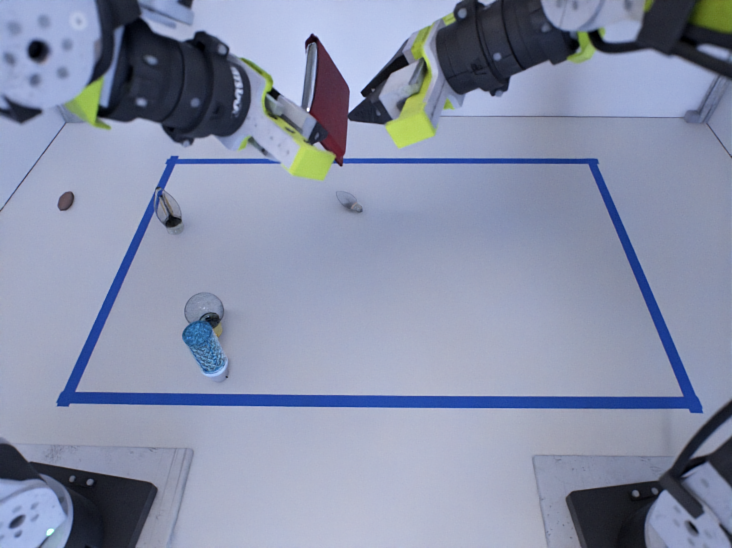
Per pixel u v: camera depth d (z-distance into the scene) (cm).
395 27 81.0
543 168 83.0
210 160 85.9
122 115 29.6
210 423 54.8
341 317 63.9
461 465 51.4
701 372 57.9
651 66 84.9
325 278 68.2
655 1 23.7
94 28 24.6
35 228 75.6
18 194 80.9
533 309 64.2
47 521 37.8
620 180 80.8
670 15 23.2
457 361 59.4
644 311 63.7
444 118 93.2
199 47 33.5
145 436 53.9
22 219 77.0
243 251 71.7
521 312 63.9
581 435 53.2
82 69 25.1
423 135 36.0
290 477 50.9
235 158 86.1
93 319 64.2
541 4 32.7
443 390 57.0
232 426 54.6
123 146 89.1
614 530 44.9
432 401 56.1
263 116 34.8
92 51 25.1
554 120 92.3
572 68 85.6
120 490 47.9
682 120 91.8
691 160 84.0
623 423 54.0
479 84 38.5
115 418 55.3
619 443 52.6
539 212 76.1
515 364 59.0
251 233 74.1
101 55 25.5
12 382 58.4
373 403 56.1
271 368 59.2
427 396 56.5
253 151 87.4
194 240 73.3
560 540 45.8
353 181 81.6
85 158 87.0
